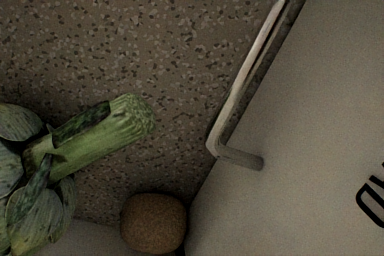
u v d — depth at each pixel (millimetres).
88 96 221
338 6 155
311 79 167
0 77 208
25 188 162
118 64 209
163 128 240
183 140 247
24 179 171
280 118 185
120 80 216
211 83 221
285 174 179
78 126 159
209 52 208
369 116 140
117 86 218
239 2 190
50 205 179
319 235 162
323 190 159
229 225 217
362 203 142
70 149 164
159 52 206
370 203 141
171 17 194
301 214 170
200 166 263
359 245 147
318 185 161
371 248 143
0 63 203
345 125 149
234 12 194
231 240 214
